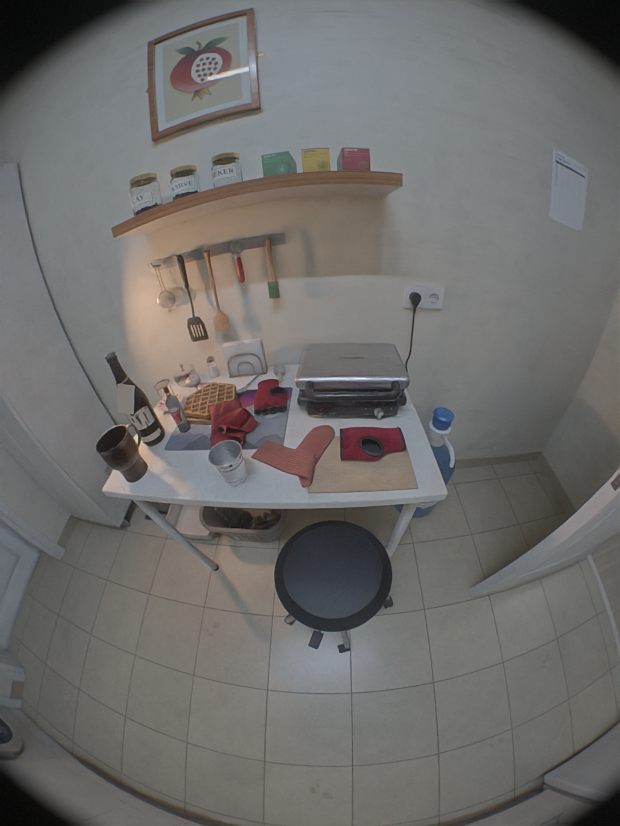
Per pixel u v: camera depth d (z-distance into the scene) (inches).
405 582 38.69
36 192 12.52
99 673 21.98
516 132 12.19
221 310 32.44
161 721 18.64
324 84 11.80
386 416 27.27
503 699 19.32
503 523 44.15
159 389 28.35
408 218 23.85
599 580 28.08
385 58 8.29
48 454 28.08
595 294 25.21
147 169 17.10
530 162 14.72
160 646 29.31
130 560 41.49
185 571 41.07
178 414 25.38
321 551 26.04
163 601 35.94
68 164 12.04
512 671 22.54
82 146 10.99
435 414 35.68
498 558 38.83
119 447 18.93
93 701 17.09
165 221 19.76
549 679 18.73
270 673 28.05
